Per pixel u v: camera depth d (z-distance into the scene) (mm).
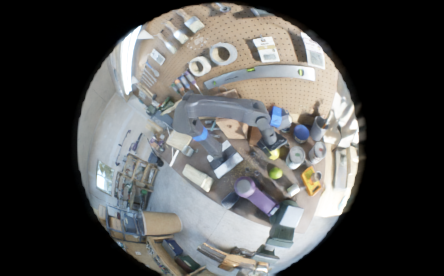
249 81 360
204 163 661
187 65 372
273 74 241
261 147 370
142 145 2475
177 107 195
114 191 1305
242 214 358
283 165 376
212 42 208
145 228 621
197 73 355
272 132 280
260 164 451
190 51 272
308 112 293
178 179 2018
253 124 247
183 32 137
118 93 1235
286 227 152
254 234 724
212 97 221
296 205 228
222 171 540
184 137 968
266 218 286
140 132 2348
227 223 1008
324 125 213
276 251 339
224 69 347
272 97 377
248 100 230
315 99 203
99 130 896
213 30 141
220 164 561
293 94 281
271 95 369
